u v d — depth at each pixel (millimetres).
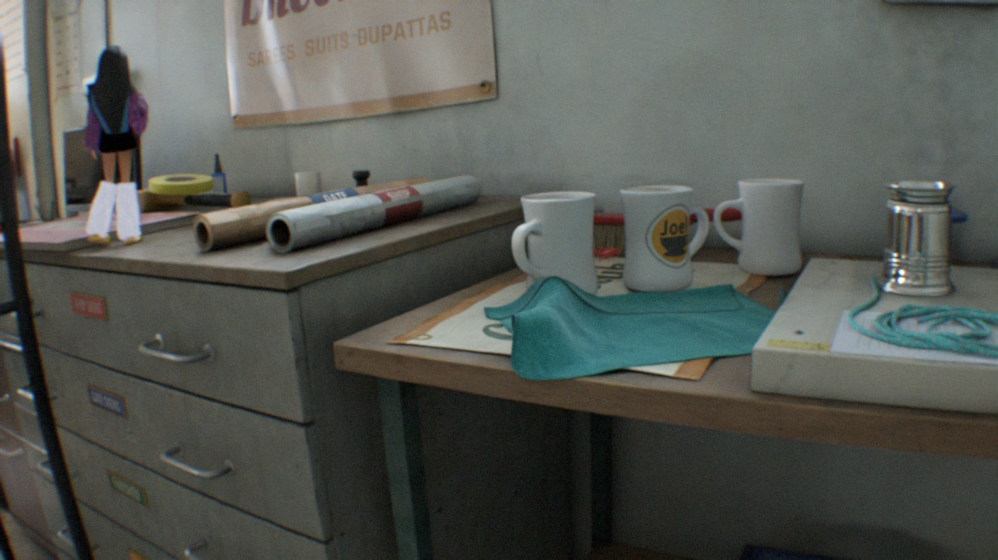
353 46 1433
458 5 1298
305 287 756
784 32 1032
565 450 1344
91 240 982
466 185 1160
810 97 1035
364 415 849
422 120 1401
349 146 1508
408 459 778
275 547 854
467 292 940
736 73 1086
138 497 1024
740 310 770
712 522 1263
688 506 1282
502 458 1140
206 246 883
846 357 509
